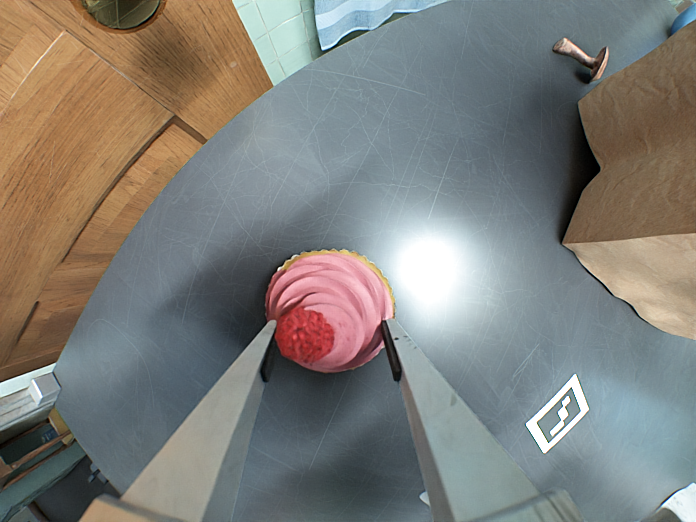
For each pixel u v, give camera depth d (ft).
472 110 0.492
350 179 0.496
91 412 0.511
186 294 0.502
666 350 0.477
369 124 0.495
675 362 0.475
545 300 0.489
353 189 0.496
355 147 0.496
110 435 0.510
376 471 0.495
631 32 0.476
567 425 0.485
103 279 0.507
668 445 0.472
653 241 0.234
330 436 0.497
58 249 0.645
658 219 0.225
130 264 0.505
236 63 0.653
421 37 0.493
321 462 0.497
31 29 0.178
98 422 0.510
